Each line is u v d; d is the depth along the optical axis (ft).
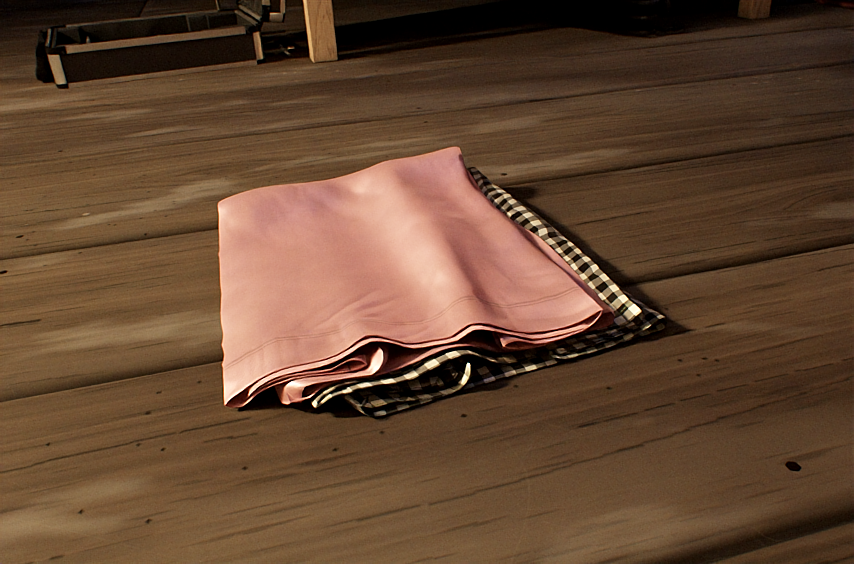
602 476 1.233
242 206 2.088
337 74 4.004
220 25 4.773
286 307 1.673
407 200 2.018
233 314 1.704
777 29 4.613
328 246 1.945
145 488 1.251
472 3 6.176
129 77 4.073
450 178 2.187
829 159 2.525
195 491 1.240
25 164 2.840
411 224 1.919
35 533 1.172
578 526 1.139
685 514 1.151
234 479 1.262
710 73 3.678
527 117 3.127
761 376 1.460
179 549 1.131
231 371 1.489
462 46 4.552
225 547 1.131
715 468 1.239
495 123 3.068
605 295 1.669
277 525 1.167
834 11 5.113
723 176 2.425
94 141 3.076
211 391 1.487
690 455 1.269
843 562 1.059
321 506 1.199
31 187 2.607
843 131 2.785
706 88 3.420
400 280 1.785
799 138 2.734
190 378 1.529
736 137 2.767
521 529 1.138
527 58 4.163
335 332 1.552
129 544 1.143
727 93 3.329
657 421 1.352
